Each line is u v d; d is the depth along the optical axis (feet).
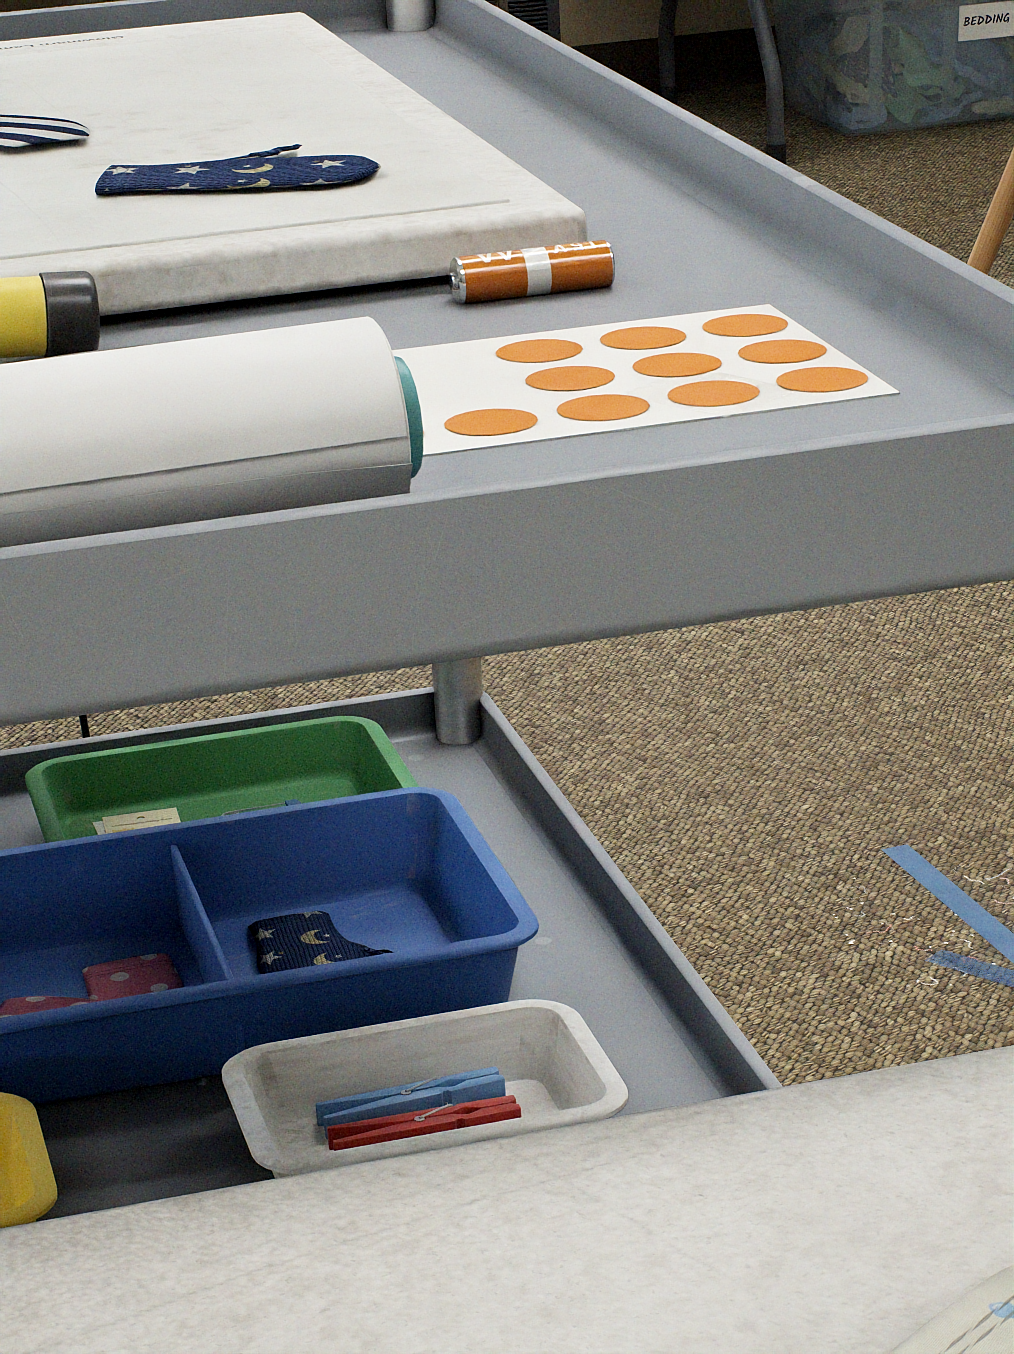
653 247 3.350
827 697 9.718
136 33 4.444
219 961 4.145
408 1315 2.104
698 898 8.418
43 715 2.322
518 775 4.931
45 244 3.210
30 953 4.464
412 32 4.720
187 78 4.062
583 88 4.011
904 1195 2.212
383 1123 3.886
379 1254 2.178
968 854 8.583
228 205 3.335
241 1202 2.254
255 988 4.029
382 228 3.210
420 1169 2.283
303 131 3.689
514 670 10.087
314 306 3.194
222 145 3.638
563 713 9.717
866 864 8.560
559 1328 2.079
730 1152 2.281
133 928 4.509
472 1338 2.073
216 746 4.956
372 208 3.282
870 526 2.441
